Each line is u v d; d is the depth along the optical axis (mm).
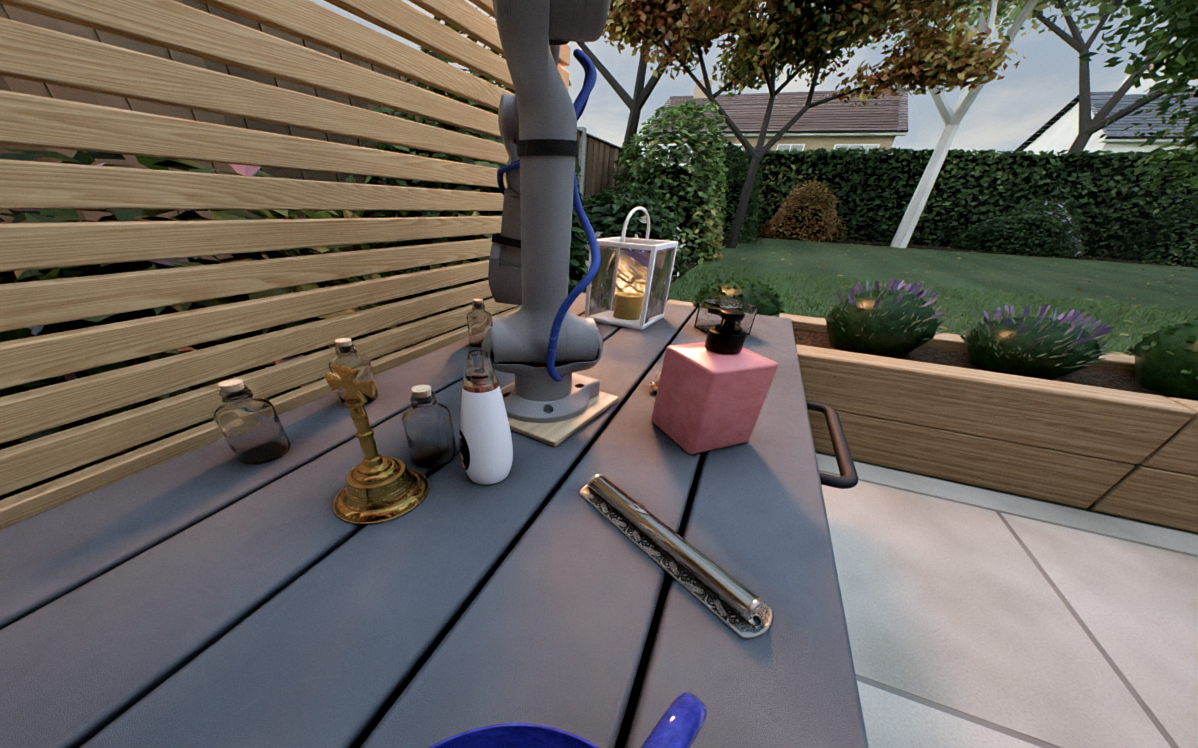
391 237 629
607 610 247
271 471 354
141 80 350
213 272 435
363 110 534
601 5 264
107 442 395
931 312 1109
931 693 616
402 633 229
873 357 1093
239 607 238
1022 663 664
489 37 700
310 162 492
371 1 504
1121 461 951
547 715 195
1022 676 645
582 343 416
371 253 605
